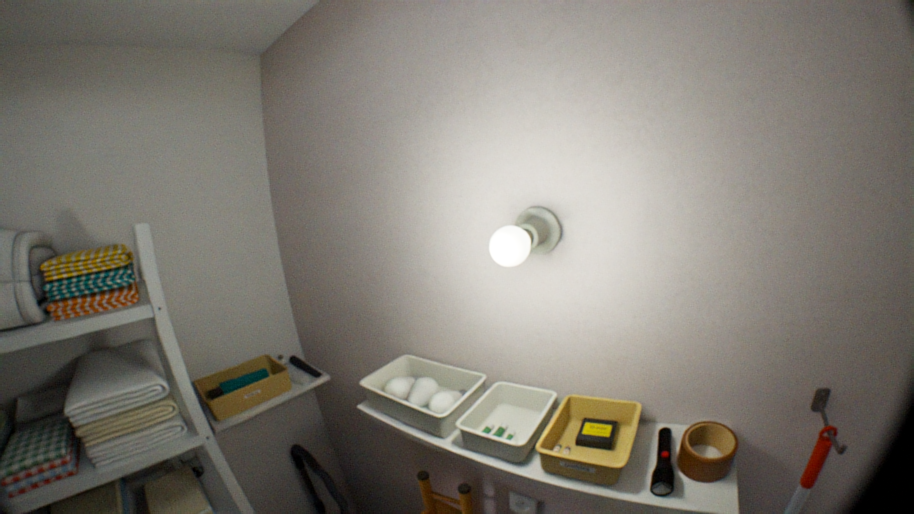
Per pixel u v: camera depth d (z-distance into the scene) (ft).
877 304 0.648
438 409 1.914
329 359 3.574
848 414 0.673
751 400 1.070
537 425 1.532
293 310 3.963
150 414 1.617
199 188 3.234
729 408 1.150
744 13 0.986
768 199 1.050
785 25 0.863
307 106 3.199
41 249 1.538
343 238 3.037
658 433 1.299
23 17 1.350
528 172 1.871
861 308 0.707
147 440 1.527
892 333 0.574
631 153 1.491
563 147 1.722
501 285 2.062
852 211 0.754
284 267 3.935
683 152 1.316
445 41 2.105
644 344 1.501
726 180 1.187
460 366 2.346
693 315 1.324
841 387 0.730
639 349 1.520
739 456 1.064
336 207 3.048
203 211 3.254
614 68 1.479
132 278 1.772
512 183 1.943
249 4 2.669
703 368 1.273
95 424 1.286
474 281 2.189
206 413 2.605
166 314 1.831
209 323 3.141
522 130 1.862
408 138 2.405
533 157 1.841
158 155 2.869
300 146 3.349
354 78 2.706
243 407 2.719
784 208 0.997
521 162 1.891
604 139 1.573
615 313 1.609
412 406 1.869
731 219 1.183
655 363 1.457
